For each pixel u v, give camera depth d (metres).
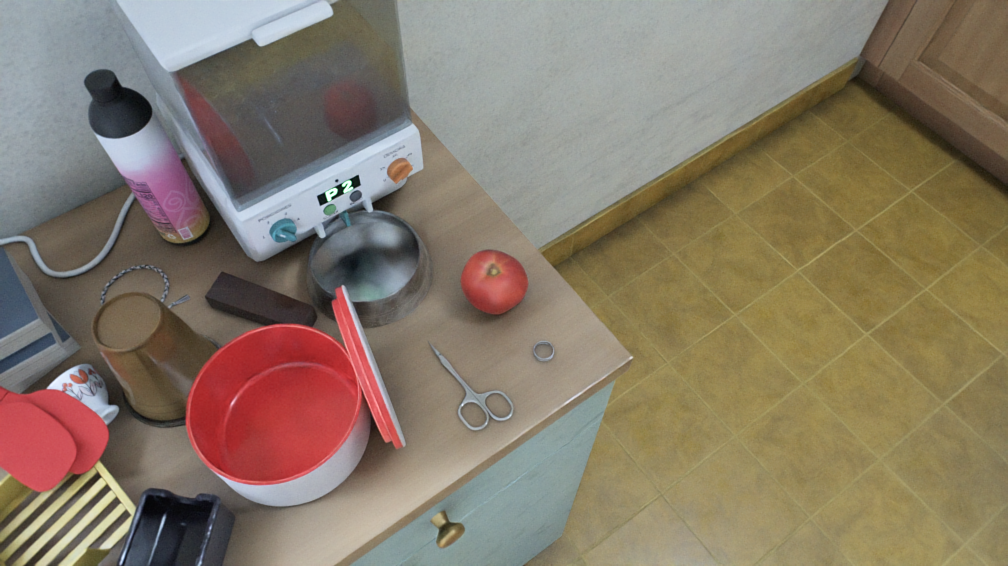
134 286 0.770
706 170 1.871
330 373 0.716
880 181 1.872
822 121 1.974
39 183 0.799
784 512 1.450
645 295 1.698
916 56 1.833
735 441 1.522
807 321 1.666
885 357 1.622
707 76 1.538
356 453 0.655
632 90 1.398
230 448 0.677
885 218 1.813
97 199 0.827
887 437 1.529
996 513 1.452
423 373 0.722
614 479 1.480
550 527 1.241
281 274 0.779
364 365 0.572
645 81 1.403
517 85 1.175
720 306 1.684
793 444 1.520
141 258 0.788
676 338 1.642
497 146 1.264
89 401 0.667
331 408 0.698
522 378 0.720
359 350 0.574
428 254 0.779
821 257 1.754
